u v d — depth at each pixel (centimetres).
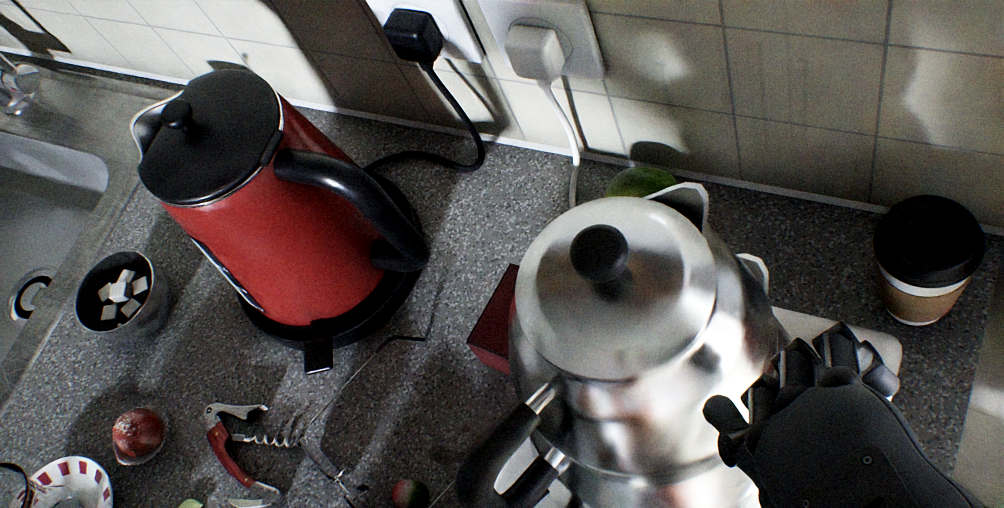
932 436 64.1
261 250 70.6
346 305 78.7
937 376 65.7
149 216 96.3
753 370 42.6
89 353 90.3
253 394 82.5
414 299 81.9
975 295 67.5
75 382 89.2
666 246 40.3
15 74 102.8
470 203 84.7
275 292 75.4
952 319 67.2
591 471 47.2
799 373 33.9
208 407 81.8
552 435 45.2
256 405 80.4
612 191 74.6
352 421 78.2
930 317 65.0
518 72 68.3
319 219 71.7
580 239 38.6
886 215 60.9
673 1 59.9
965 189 66.0
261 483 76.8
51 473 83.1
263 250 70.7
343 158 75.6
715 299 40.1
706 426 42.1
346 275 76.4
